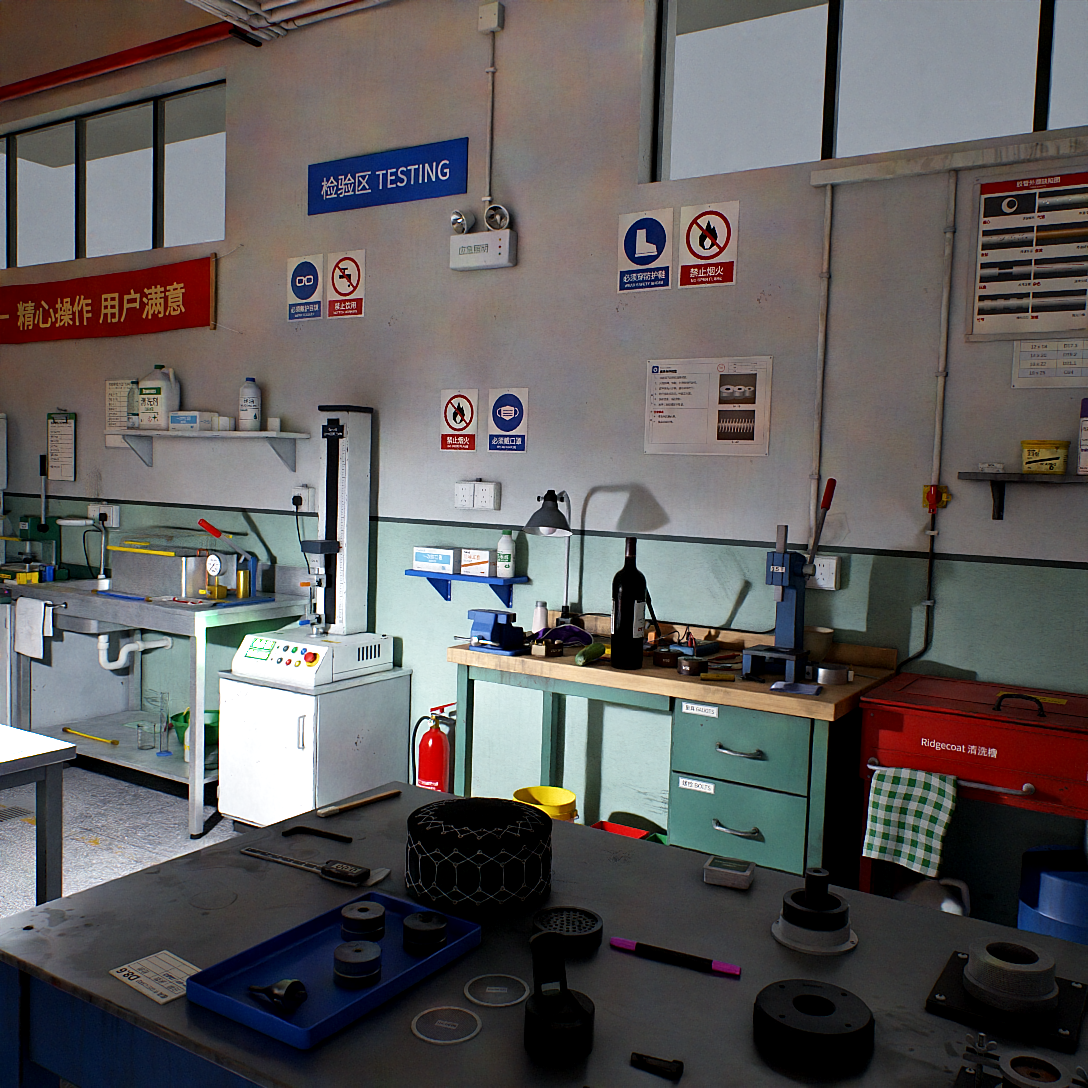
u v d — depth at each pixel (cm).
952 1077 96.1
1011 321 287.1
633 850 151.8
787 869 268.5
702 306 335.9
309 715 364.2
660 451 345.3
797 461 321.3
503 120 373.5
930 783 251.6
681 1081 94.1
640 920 127.9
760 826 272.0
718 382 333.4
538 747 376.3
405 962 114.4
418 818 134.8
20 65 526.2
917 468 302.5
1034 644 287.8
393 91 399.6
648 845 154.0
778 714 268.2
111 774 463.8
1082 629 281.3
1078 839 283.9
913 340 301.6
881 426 307.4
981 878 297.6
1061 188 279.2
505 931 123.6
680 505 342.8
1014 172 285.7
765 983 112.9
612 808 361.0
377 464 411.4
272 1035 98.6
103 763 480.2
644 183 350.5
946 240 293.9
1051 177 280.4
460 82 382.8
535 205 367.8
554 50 361.2
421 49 391.7
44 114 519.2
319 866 140.8
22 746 227.8
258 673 381.3
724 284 331.3
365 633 405.6
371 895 128.3
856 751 299.5
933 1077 96.0
